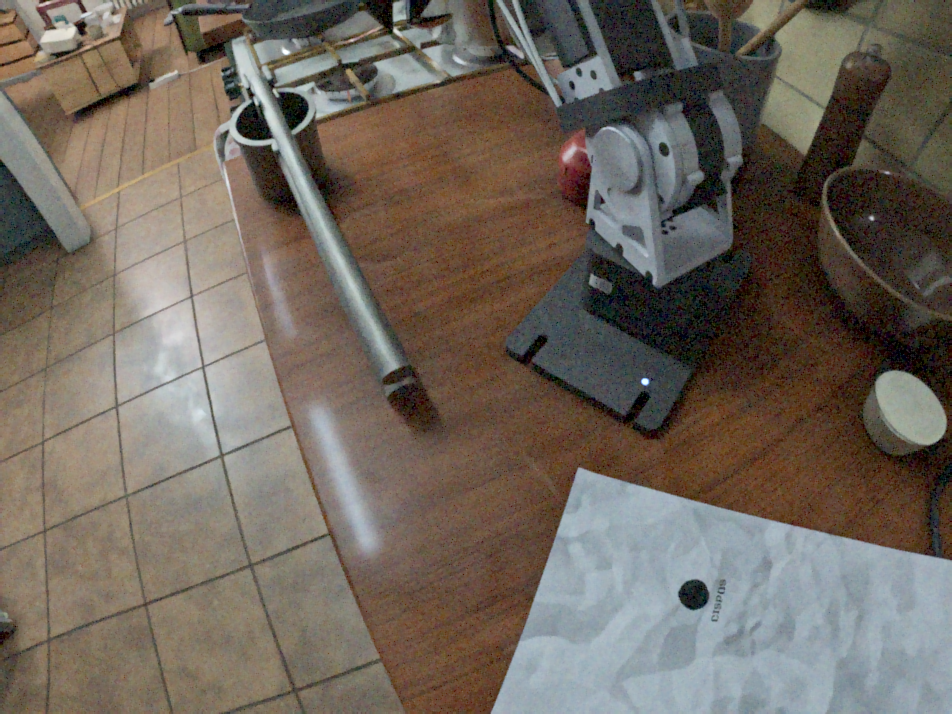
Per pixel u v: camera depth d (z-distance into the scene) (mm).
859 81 385
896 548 297
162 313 1728
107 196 2219
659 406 370
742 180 530
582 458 363
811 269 452
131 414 1492
